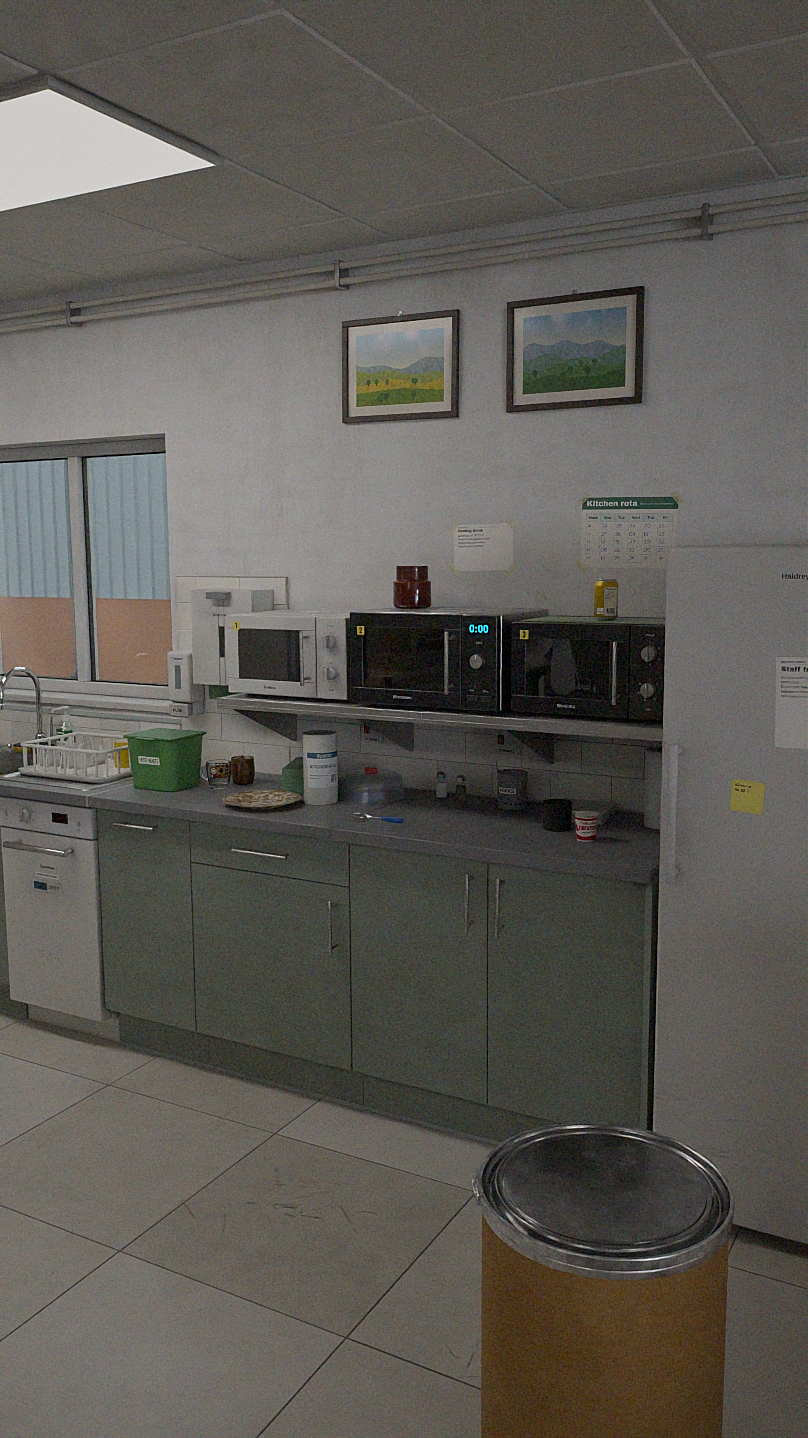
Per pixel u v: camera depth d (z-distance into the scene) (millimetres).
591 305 3412
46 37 2229
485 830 3319
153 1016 3859
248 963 3628
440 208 3359
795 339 3154
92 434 4433
